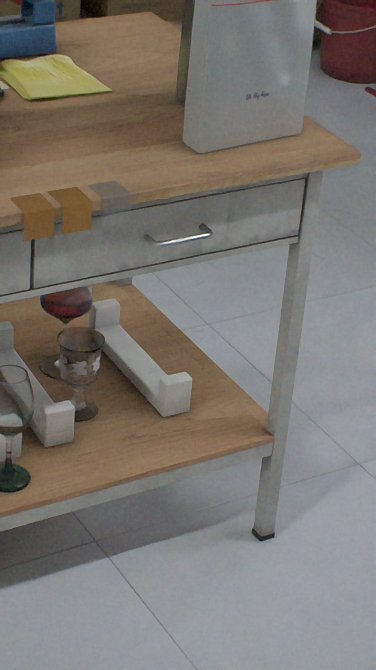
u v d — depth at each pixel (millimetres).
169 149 2365
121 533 2813
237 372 3326
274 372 2653
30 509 2484
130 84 2585
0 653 2514
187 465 2621
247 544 2812
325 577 2748
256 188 2394
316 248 3867
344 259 3827
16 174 2244
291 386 2657
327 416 3203
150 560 2750
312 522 2885
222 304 3580
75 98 2513
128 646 2552
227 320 3518
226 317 3529
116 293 3098
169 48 2751
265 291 3651
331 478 3012
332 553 2809
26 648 2529
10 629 2565
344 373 3357
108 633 2576
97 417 2706
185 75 2495
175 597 2668
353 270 3779
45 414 2578
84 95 2527
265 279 3703
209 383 2832
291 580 2733
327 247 3877
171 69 2661
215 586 2702
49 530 2802
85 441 2640
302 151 2398
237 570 2745
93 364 2641
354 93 4813
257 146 2401
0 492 2496
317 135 2458
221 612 2644
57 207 2165
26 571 2697
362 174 4283
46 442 2607
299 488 2975
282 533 2848
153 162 2318
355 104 4734
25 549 2749
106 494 2555
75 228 2194
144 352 2855
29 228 2153
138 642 2562
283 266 3769
